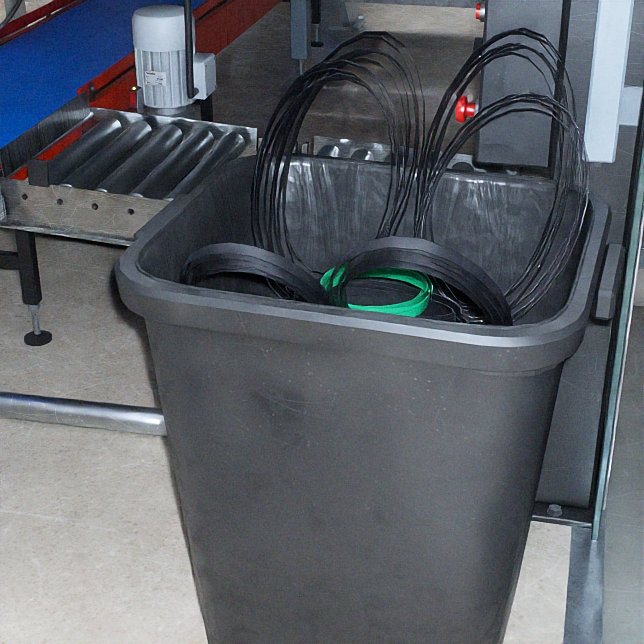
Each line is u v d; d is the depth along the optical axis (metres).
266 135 1.686
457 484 1.357
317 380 1.340
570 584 1.811
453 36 4.876
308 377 1.341
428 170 1.664
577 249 1.577
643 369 2.727
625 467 2.373
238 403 1.394
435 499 1.379
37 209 2.197
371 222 1.713
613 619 1.976
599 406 1.867
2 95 2.686
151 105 2.650
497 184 1.639
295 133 1.700
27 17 3.249
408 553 1.437
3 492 2.030
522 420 1.311
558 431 1.905
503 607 1.495
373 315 1.265
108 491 2.032
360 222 1.718
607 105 1.592
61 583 1.818
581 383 1.856
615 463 2.386
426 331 1.238
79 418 2.188
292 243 1.755
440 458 1.345
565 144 1.688
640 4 1.577
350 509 1.428
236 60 4.547
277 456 1.419
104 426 2.186
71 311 2.643
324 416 1.364
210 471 1.466
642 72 1.617
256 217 1.671
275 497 1.455
